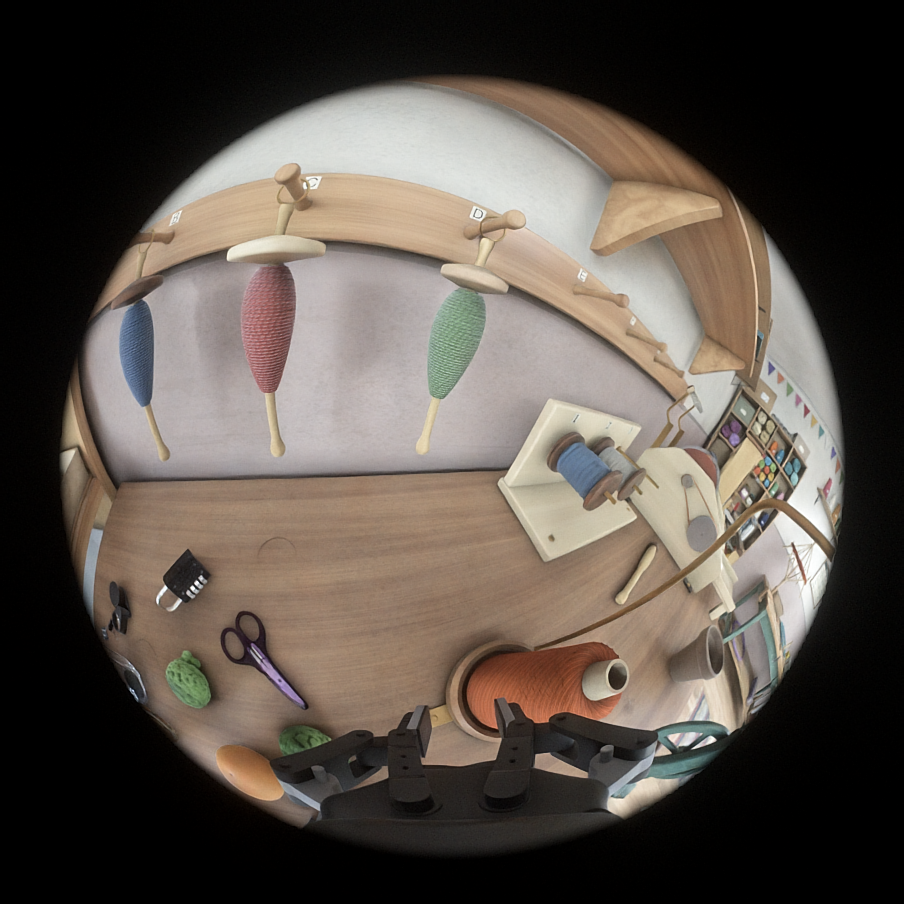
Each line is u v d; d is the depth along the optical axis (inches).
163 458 5.61
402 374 12.36
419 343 11.44
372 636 8.40
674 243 6.85
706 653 5.83
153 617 3.17
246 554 8.67
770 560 29.03
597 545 16.58
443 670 8.05
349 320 9.33
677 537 17.86
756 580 33.88
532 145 3.65
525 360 14.31
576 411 14.06
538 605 11.66
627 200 4.81
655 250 9.17
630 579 14.00
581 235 8.54
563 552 14.26
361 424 13.57
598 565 14.99
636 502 23.00
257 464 12.28
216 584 6.80
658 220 4.11
